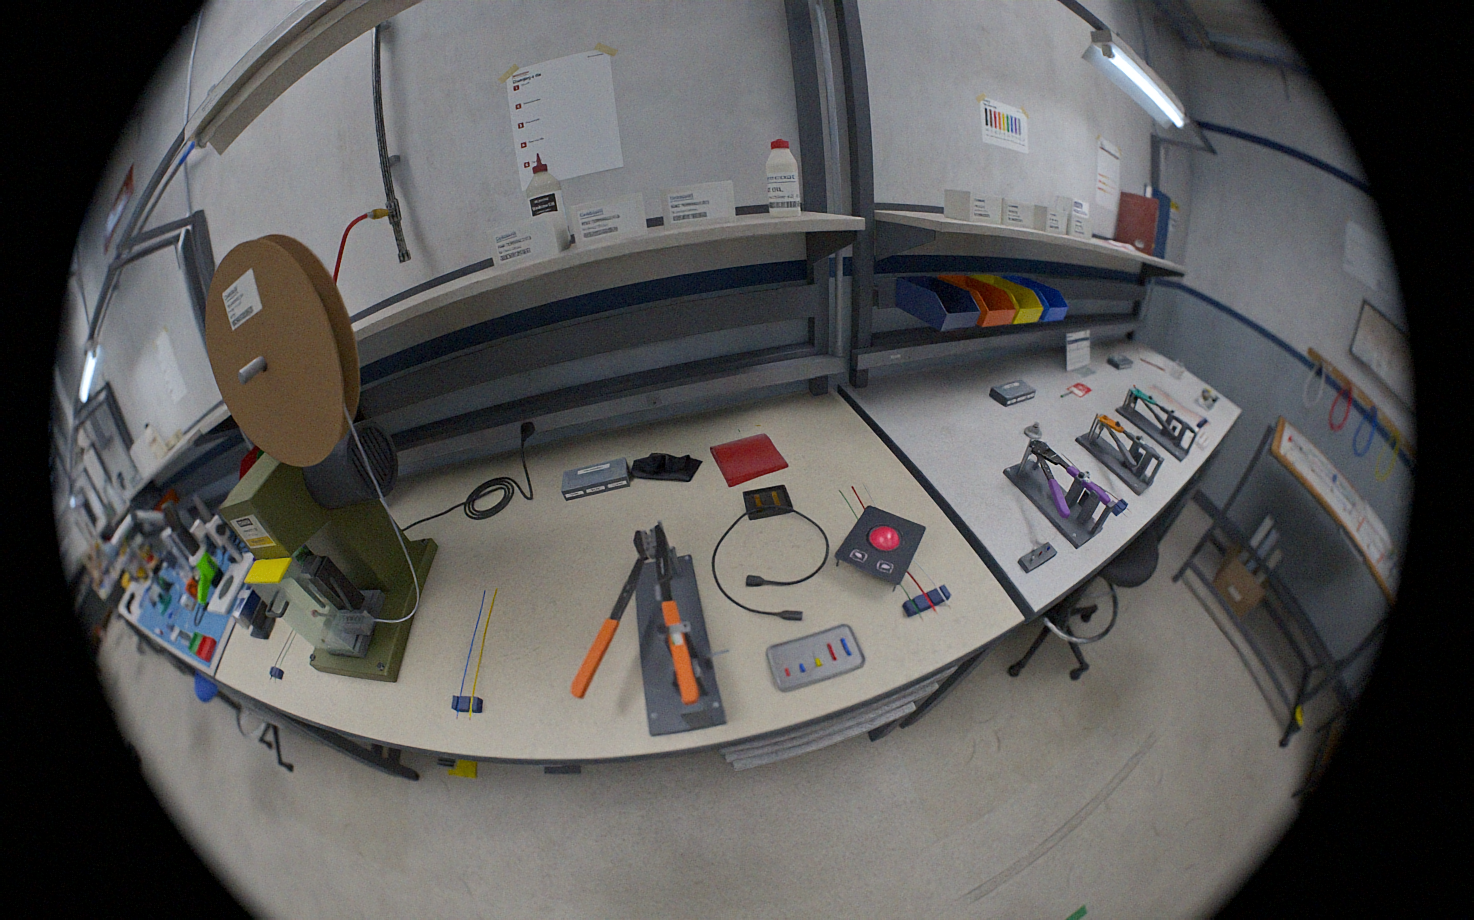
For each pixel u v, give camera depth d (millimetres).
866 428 854
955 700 994
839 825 724
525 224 495
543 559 617
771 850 682
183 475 485
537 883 524
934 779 782
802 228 537
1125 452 544
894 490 682
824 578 548
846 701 388
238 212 306
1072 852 361
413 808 622
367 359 686
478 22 364
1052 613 1034
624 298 800
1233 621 573
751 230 525
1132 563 678
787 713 386
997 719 886
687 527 663
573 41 461
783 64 573
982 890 397
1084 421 773
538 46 446
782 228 531
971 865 489
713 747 367
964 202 619
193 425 456
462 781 787
